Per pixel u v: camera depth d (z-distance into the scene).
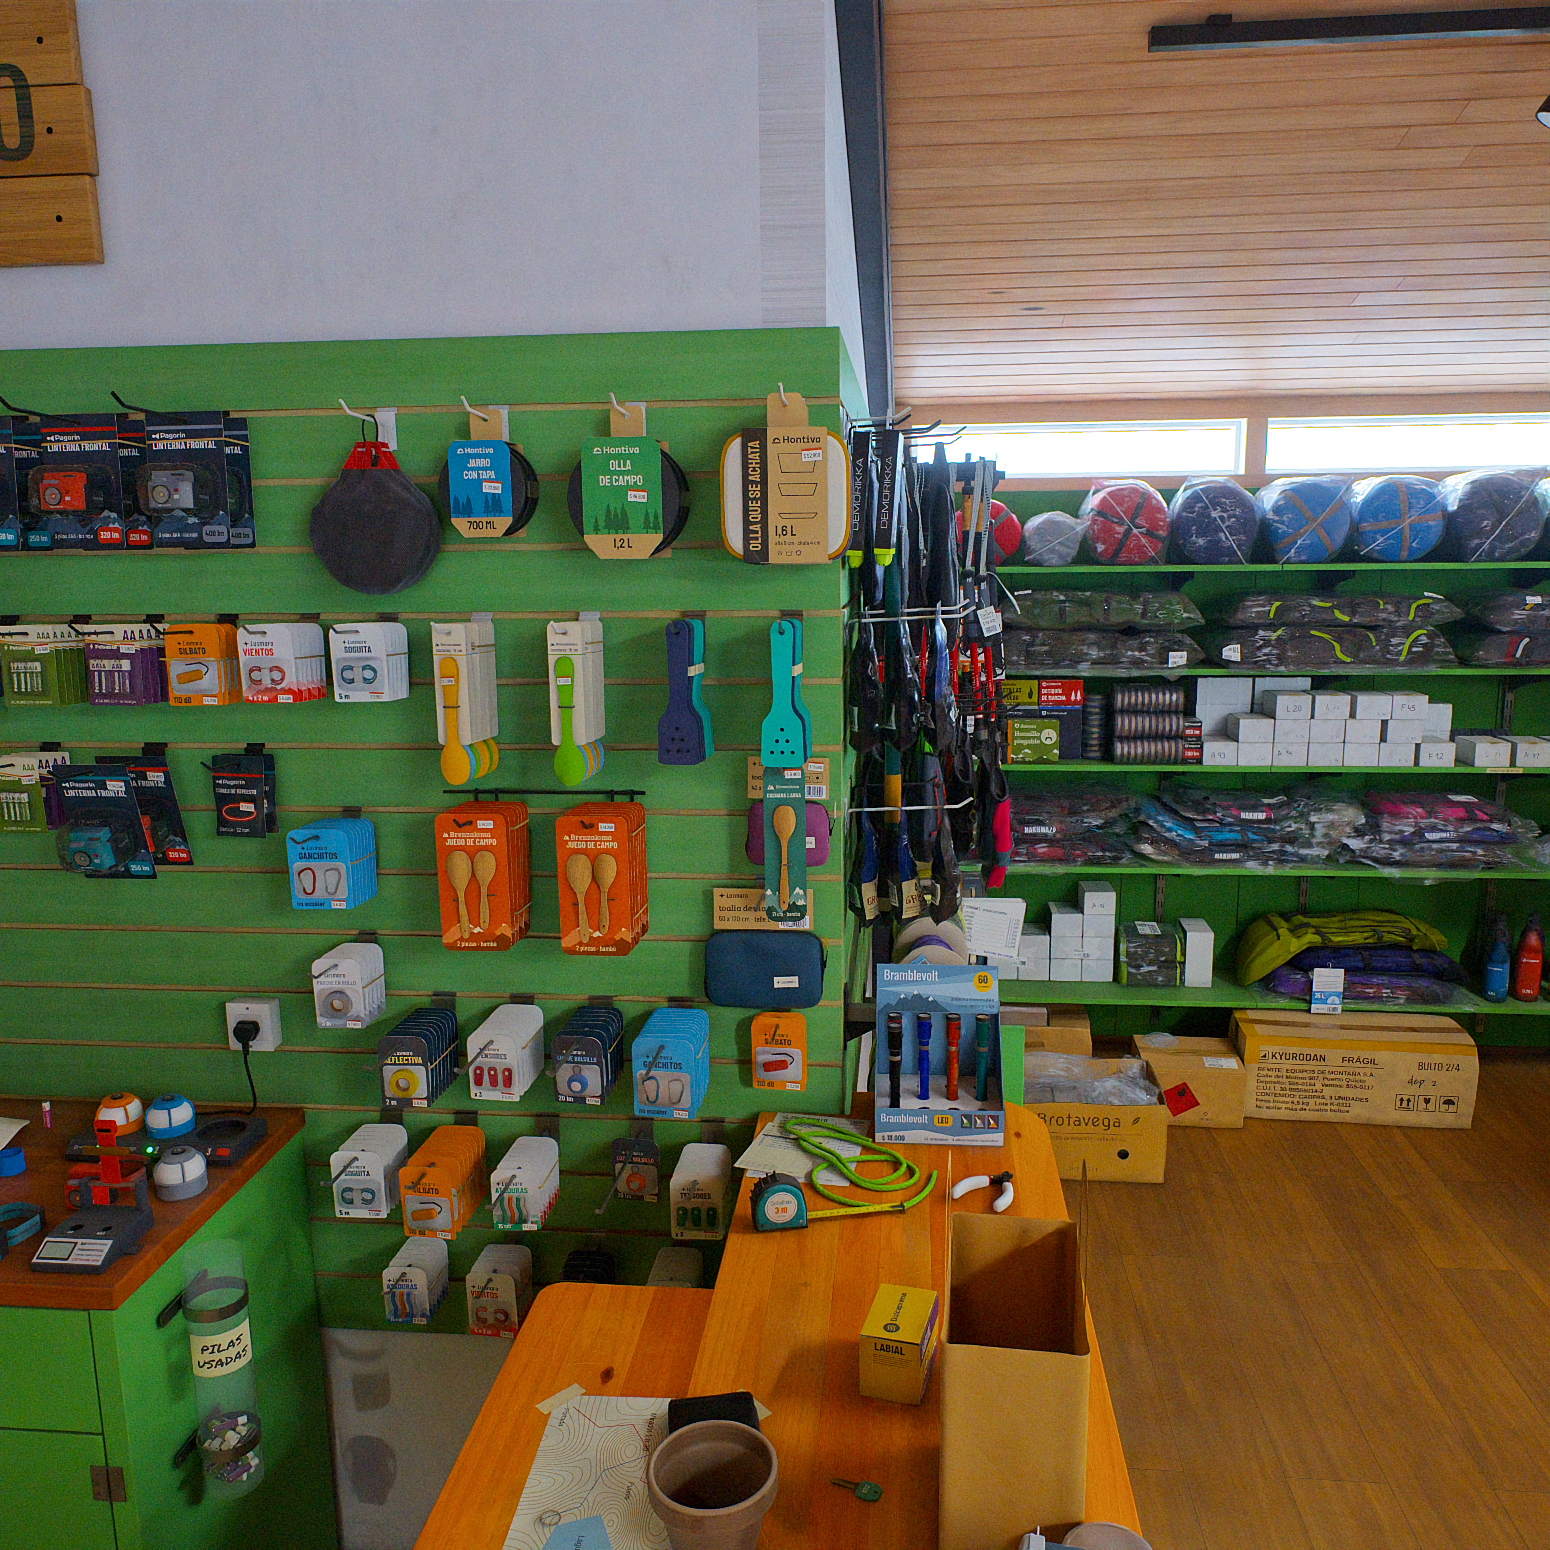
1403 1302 3.025
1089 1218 3.412
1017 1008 2.046
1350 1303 3.023
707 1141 2.046
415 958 2.040
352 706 1.974
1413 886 4.367
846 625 1.995
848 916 2.189
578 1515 1.191
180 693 1.883
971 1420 1.043
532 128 1.813
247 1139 1.950
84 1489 1.662
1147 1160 3.579
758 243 1.811
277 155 1.854
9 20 1.833
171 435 1.834
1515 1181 3.578
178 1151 1.822
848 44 2.064
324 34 1.817
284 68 1.831
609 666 1.923
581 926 1.838
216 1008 2.090
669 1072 1.865
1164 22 2.337
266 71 1.834
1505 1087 4.180
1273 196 2.923
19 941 2.103
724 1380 1.380
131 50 1.847
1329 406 4.123
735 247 1.815
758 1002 1.934
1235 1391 2.719
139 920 2.075
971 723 4.159
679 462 1.858
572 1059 1.881
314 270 1.879
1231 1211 3.438
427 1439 2.223
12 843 2.072
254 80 1.838
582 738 1.807
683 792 1.947
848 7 1.976
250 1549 1.949
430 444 1.888
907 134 2.700
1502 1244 3.264
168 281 1.903
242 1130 1.994
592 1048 1.871
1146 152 2.754
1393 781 4.310
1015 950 2.643
